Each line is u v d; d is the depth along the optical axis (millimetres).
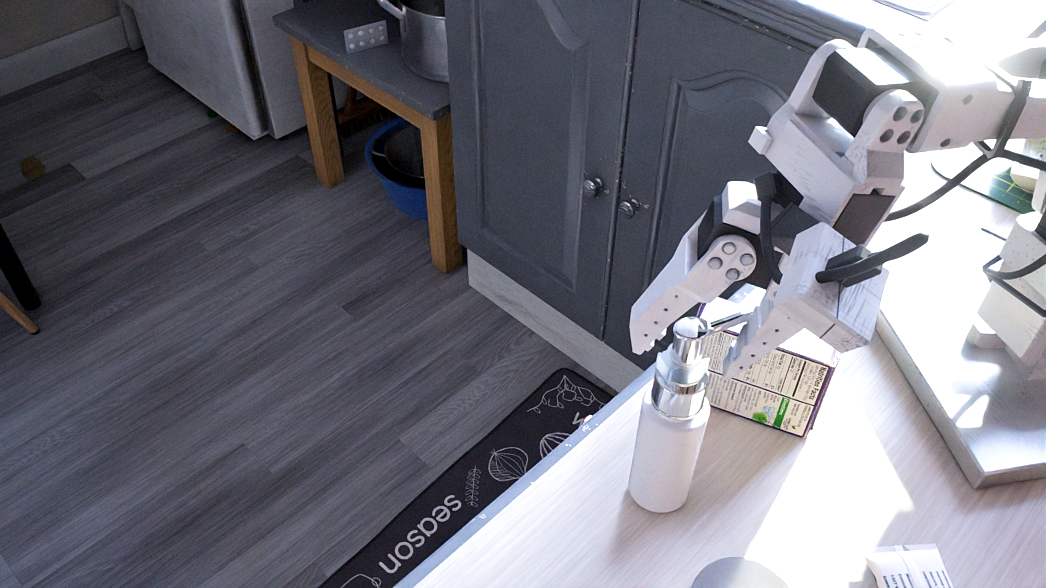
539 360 1814
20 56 2479
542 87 1403
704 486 540
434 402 1733
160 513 1548
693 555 507
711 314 542
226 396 1736
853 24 962
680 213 1326
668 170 1311
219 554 1494
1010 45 407
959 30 956
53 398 1725
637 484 518
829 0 1000
